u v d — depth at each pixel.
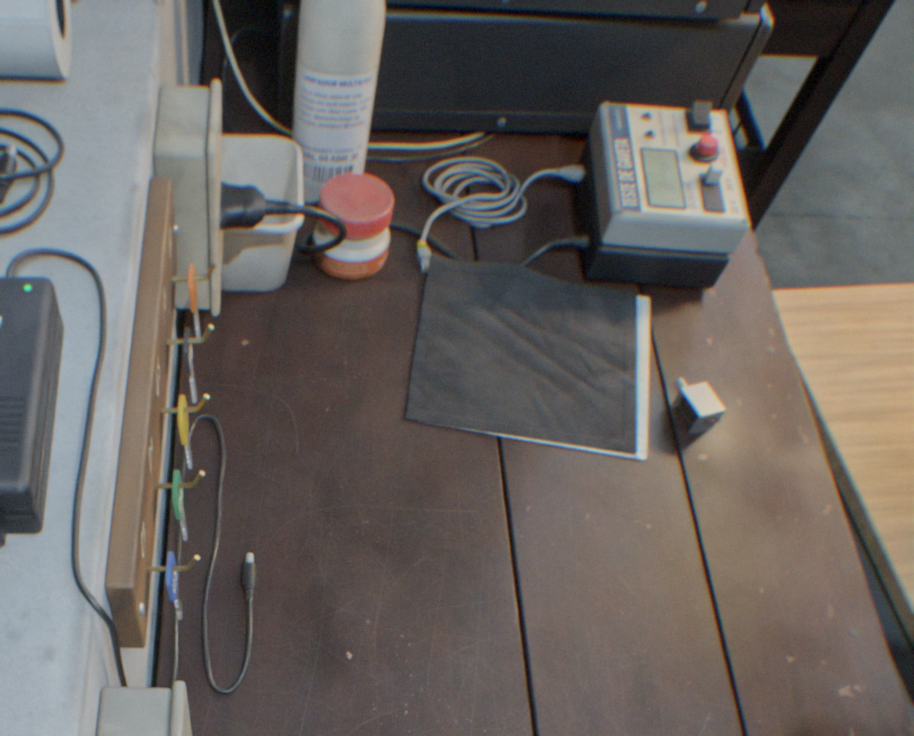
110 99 0.497
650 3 0.671
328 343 0.674
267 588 0.579
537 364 0.665
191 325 0.679
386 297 0.696
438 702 0.546
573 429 0.639
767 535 0.604
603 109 0.704
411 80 0.736
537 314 0.688
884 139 2.116
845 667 0.561
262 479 0.617
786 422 0.648
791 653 0.565
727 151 0.682
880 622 0.694
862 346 0.775
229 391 0.651
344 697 0.546
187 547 0.592
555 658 0.560
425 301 0.692
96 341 0.418
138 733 0.369
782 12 1.529
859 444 0.727
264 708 0.542
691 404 0.628
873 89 2.201
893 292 0.805
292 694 0.546
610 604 0.578
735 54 0.717
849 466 0.717
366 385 0.656
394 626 0.568
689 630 0.571
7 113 0.486
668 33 0.703
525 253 0.721
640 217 0.650
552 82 0.737
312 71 0.642
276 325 0.681
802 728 0.543
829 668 0.561
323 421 0.641
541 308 0.691
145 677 0.551
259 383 0.655
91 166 0.472
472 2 0.676
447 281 0.700
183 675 0.551
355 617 0.571
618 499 0.615
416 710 0.543
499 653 0.561
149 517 0.434
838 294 0.802
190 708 0.541
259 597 0.576
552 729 0.539
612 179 0.667
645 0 0.669
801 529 0.607
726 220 0.649
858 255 1.939
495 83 0.738
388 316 0.687
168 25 0.574
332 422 0.640
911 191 2.035
